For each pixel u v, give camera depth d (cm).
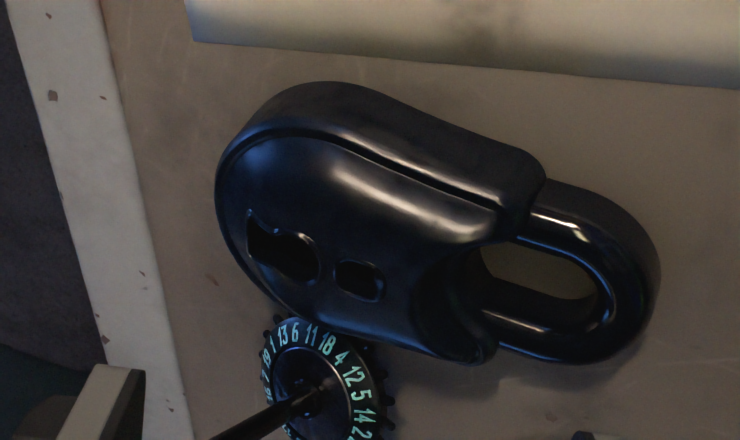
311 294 16.8
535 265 17.0
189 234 20.5
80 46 18.5
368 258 15.6
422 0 14.7
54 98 19.7
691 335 16.4
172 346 23.3
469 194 14.8
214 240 20.3
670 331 16.6
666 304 16.3
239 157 16.5
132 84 18.5
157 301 22.4
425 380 20.1
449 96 15.6
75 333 192.9
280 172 15.7
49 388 191.3
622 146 14.8
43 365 197.0
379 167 15.3
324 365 19.4
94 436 11.5
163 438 26.1
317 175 15.3
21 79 153.7
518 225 14.9
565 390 18.5
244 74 17.2
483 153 15.4
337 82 16.3
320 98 15.9
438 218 14.9
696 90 13.8
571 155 15.3
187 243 20.7
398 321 16.2
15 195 173.3
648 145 14.6
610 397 18.1
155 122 18.9
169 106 18.4
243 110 17.7
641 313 15.3
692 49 13.4
